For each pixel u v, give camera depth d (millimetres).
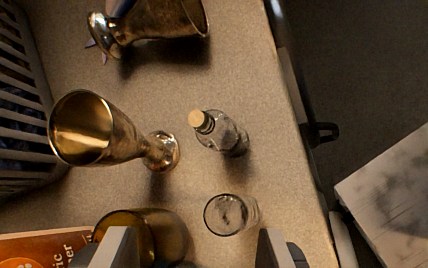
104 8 368
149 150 321
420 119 1150
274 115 338
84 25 373
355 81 1184
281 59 465
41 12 383
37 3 384
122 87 368
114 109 249
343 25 1182
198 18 346
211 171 353
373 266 1205
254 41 338
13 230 406
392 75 1160
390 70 1160
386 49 1159
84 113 272
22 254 271
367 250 1206
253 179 345
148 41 360
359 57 1177
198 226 359
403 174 439
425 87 1141
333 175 1215
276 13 561
